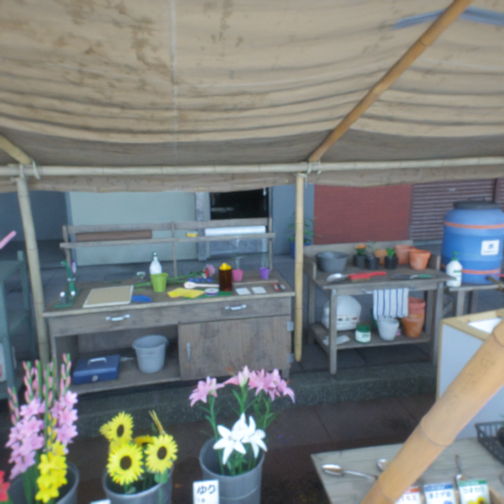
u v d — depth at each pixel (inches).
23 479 55.07
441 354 92.21
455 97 81.12
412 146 105.07
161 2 46.87
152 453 52.41
